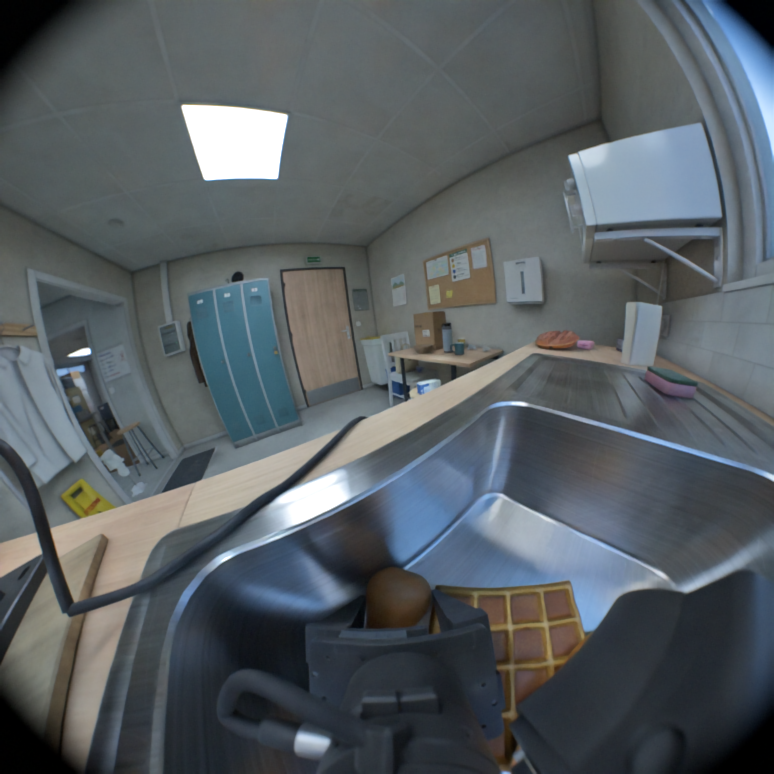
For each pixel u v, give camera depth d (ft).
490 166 2.503
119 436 4.846
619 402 0.477
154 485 2.500
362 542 0.379
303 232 5.496
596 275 2.043
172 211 1.540
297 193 3.216
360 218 5.419
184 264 3.516
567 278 2.586
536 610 0.220
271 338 5.324
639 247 0.638
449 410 0.686
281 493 0.351
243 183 2.077
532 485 0.640
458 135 1.747
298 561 0.271
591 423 0.423
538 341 1.818
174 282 3.462
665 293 0.684
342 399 8.875
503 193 2.728
